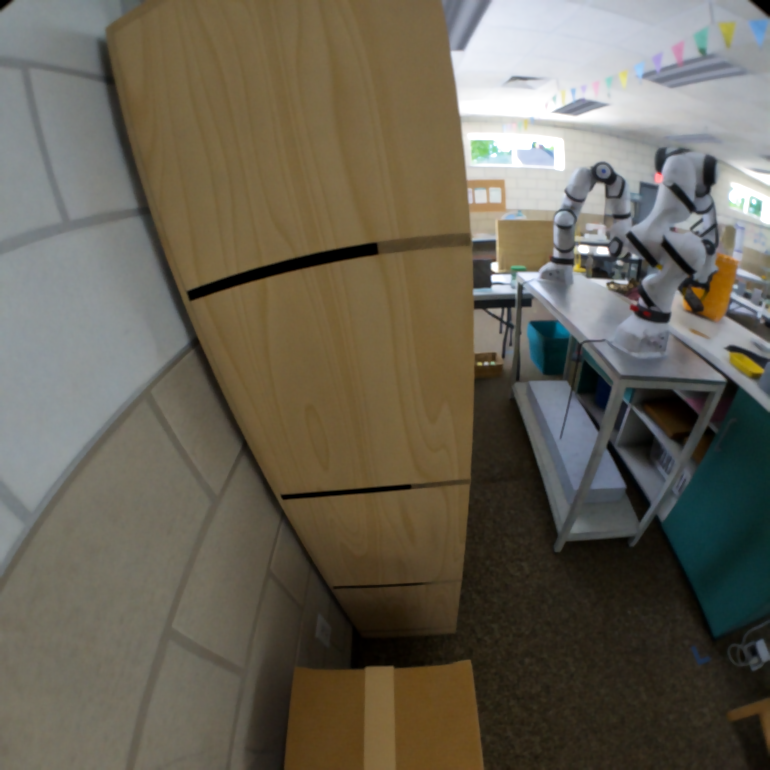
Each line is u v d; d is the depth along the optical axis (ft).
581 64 4.670
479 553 4.715
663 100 5.211
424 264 1.118
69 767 0.430
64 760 0.428
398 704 1.384
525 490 5.434
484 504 5.372
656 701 2.581
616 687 2.887
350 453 1.794
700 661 2.687
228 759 1.123
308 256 1.100
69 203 0.576
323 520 2.221
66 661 0.574
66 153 0.485
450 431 1.674
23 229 0.452
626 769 2.141
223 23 0.422
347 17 0.463
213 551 1.427
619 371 2.459
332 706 1.410
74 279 0.680
